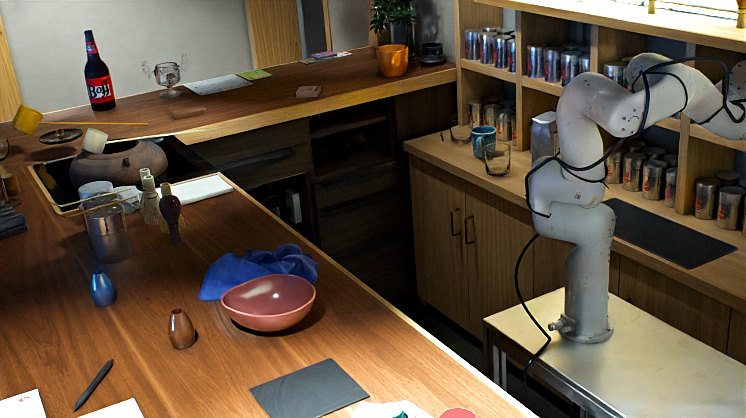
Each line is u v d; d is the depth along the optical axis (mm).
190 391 1396
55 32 4496
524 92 2891
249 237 1933
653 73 1613
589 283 1843
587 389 1733
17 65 4451
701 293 2098
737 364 1772
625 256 2302
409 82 3091
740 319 2012
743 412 1629
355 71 3252
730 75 1778
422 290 3381
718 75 2291
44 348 1555
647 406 1668
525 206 2610
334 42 4091
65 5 4480
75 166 2341
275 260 1745
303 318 1527
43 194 2288
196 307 1653
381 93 3045
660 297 2226
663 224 2352
